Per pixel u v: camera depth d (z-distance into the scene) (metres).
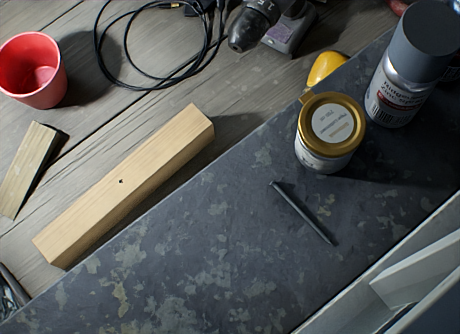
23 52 0.921
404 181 0.729
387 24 0.992
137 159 0.857
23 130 0.946
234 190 0.728
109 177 0.850
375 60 0.774
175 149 0.860
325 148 0.653
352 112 0.666
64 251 0.822
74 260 0.884
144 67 0.973
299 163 0.736
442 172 0.731
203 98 0.957
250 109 0.951
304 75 0.966
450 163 0.734
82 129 0.945
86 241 0.859
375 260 0.703
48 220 0.904
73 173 0.925
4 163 0.931
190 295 0.693
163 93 0.960
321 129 0.660
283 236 0.712
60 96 0.940
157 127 0.944
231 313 0.687
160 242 0.711
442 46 0.559
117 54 0.981
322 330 0.634
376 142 0.743
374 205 0.721
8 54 0.898
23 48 0.913
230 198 0.725
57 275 0.881
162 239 0.712
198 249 0.708
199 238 0.712
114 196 0.842
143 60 0.977
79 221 0.833
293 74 0.967
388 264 0.653
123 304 0.691
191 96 0.958
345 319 0.637
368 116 0.752
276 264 0.703
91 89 0.964
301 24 0.942
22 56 0.927
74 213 0.836
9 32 0.996
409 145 0.741
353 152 0.675
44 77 0.962
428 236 0.661
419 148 0.740
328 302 0.691
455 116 0.752
